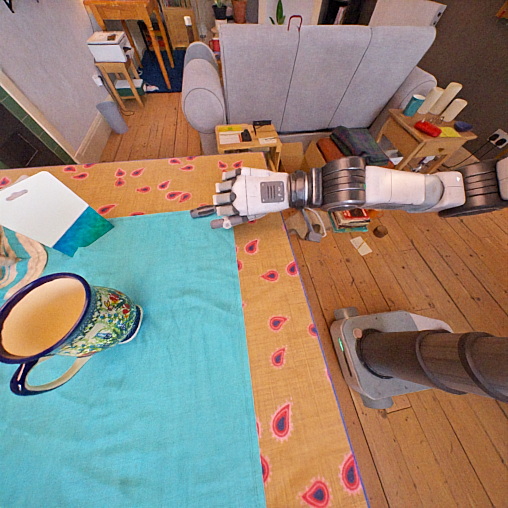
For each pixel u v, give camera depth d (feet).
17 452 0.696
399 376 1.961
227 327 0.945
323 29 2.992
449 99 3.682
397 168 4.041
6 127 3.281
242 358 0.878
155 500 0.649
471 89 5.187
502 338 1.223
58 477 0.668
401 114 3.848
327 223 4.183
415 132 3.518
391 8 6.768
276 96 3.795
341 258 4.069
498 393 1.199
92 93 5.707
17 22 3.748
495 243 4.431
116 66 6.096
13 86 3.442
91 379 0.817
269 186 0.890
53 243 0.994
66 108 4.655
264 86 3.568
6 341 0.552
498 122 4.770
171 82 8.366
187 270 1.099
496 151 4.877
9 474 0.668
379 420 2.696
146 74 8.792
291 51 3.106
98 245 1.164
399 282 3.825
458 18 5.249
